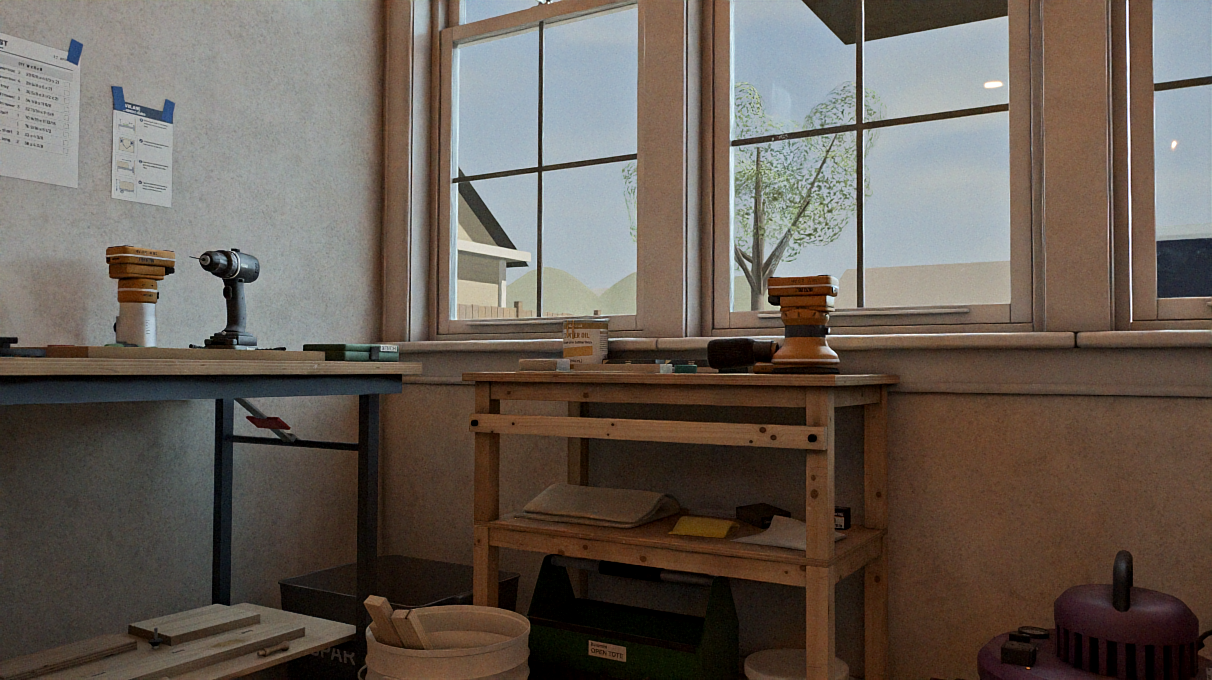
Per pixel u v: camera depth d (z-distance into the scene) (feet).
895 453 6.255
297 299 7.880
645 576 6.358
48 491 6.106
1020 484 5.845
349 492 8.356
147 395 4.644
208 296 7.146
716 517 6.479
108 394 4.472
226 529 6.851
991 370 5.911
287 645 5.720
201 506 7.073
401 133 8.681
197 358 4.857
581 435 5.809
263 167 7.598
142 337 6.192
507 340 7.827
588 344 7.001
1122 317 5.792
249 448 7.450
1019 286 6.133
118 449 6.518
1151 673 4.511
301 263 7.921
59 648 5.568
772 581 5.204
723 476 6.909
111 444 6.475
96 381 4.423
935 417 6.126
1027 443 5.831
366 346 5.931
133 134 6.636
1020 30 6.176
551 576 6.792
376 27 8.712
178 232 6.935
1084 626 4.603
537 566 7.769
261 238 7.573
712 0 7.357
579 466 7.256
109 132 6.489
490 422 6.190
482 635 6.022
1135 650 4.474
